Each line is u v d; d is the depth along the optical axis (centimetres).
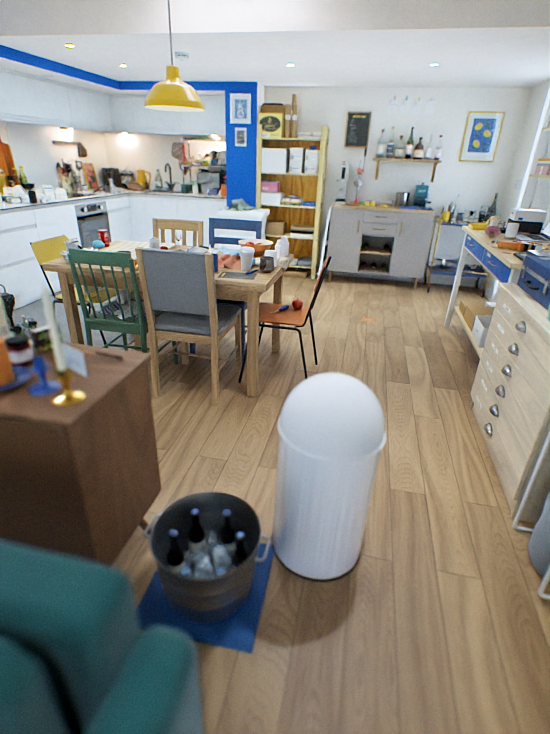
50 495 115.0
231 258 266.7
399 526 176.9
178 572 144.5
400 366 315.0
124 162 593.8
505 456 192.4
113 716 64.3
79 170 524.5
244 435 230.8
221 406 256.6
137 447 139.6
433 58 324.4
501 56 310.8
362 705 118.4
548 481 171.1
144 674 69.6
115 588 69.2
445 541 170.7
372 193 506.2
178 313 259.6
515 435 184.4
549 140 395.5
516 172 444.8
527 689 123.4
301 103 481.8
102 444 118.9
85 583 68.7
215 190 536.3
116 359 133.8
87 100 488.5
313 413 128.0
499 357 217.0
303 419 129.3
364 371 305.6
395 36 270.9
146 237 565.5
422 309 438.9
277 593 147.9
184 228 324.3
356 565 159.2
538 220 326.7
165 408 252.5
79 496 112.5
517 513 173.7
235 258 273.7
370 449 130.2
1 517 124.5
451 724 115.1
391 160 469.5
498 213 486.7
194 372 295.3
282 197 513.7
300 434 129.7
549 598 148.4
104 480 122.3
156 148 576.2
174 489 191.9
